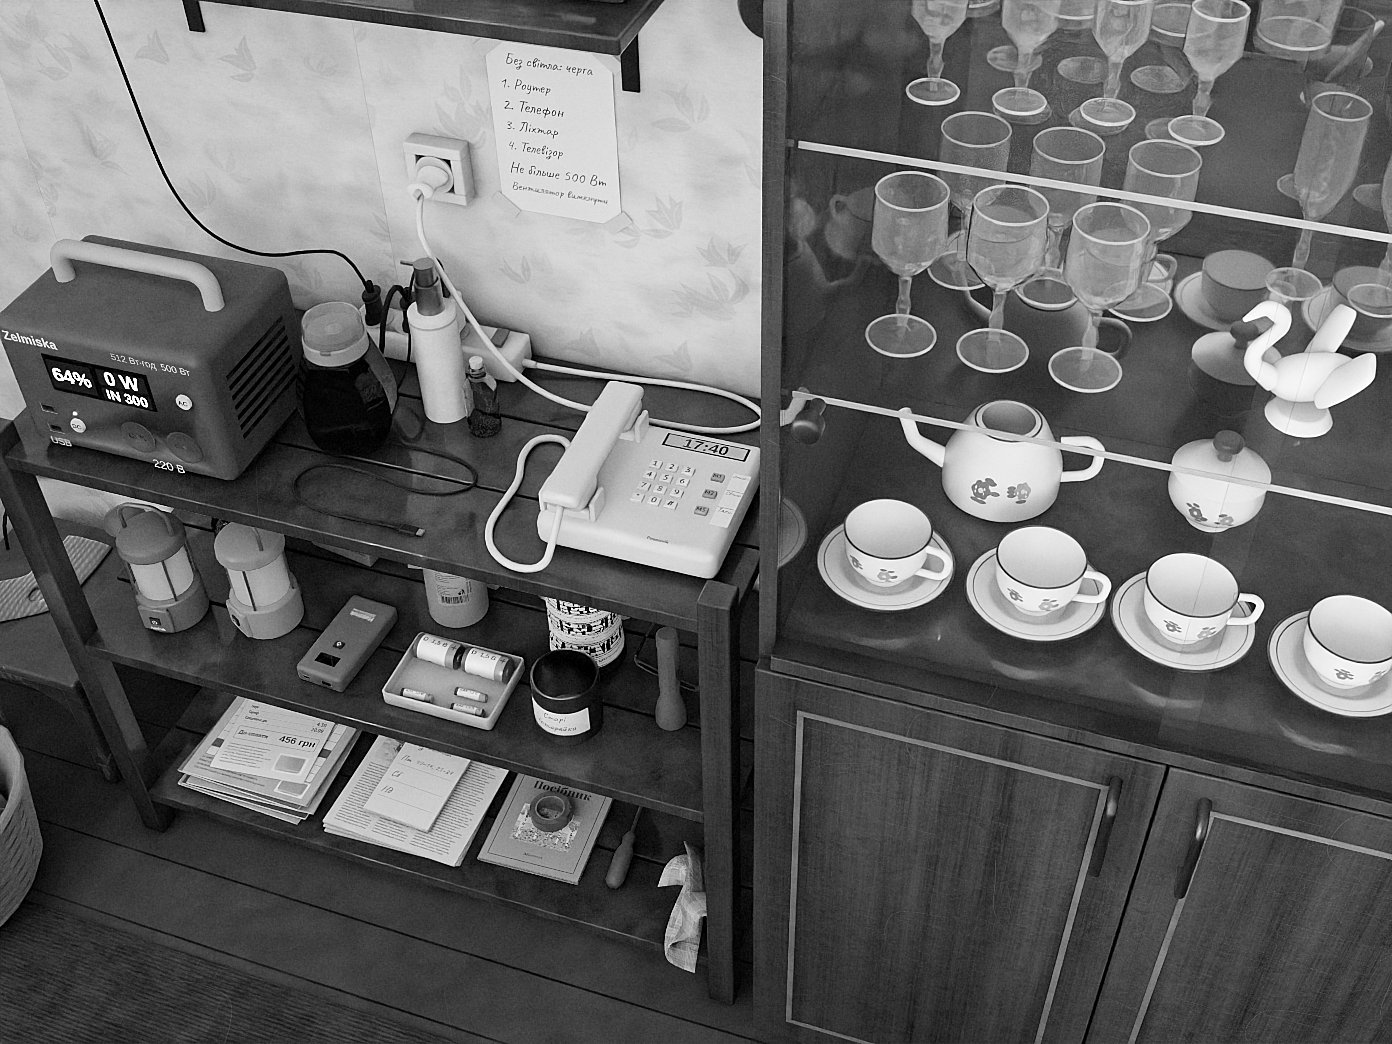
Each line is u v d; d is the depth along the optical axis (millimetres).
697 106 1643
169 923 2223
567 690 1965
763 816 1679
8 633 2291
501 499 1741
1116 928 1607
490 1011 2113
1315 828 1410
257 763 2269
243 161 1903
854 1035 1924
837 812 1630
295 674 2007
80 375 1723
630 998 2123
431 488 1767
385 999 2129
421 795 2229
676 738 1917
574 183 1760
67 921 2222
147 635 2063
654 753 1901
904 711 1489
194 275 1684
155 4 1787
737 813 1846
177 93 1866
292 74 1790
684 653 2020
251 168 1907
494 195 1811
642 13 1411
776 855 1719
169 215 2007
